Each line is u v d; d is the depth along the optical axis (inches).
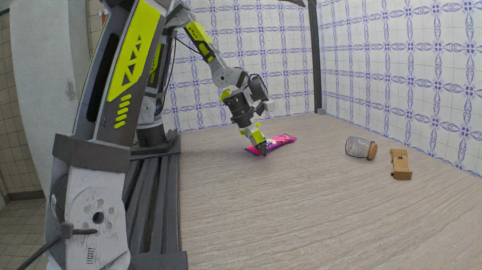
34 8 53.64
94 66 8.84
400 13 24.84
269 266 13.57
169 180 22.35
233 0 40.20
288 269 13.16
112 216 7.67
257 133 26.16
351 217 17.05
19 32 54.02
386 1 26.45
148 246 15.47
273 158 29.41
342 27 36.93
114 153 7.86
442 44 20.25
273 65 44.95
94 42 75.20
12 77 68.81
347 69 38.13
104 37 9.03
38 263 47.47
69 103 64.39
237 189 23.10
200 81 42.41
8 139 73.56
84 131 8.73
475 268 9.34
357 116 37.72
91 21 72.93
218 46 41.67
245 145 34.63
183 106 42.71
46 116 63.19
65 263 6.36
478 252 10.31
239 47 42.61
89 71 8.79
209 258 14.58
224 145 35.38
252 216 18.78
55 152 7.50
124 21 9.74
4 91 68.89
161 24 9.01
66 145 6.99
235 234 16.81
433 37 21.17
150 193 20.46
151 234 17.07
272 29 43.21
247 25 41.95
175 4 24.96
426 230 13.82
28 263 4.90
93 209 7.03
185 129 43.79
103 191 7.38
